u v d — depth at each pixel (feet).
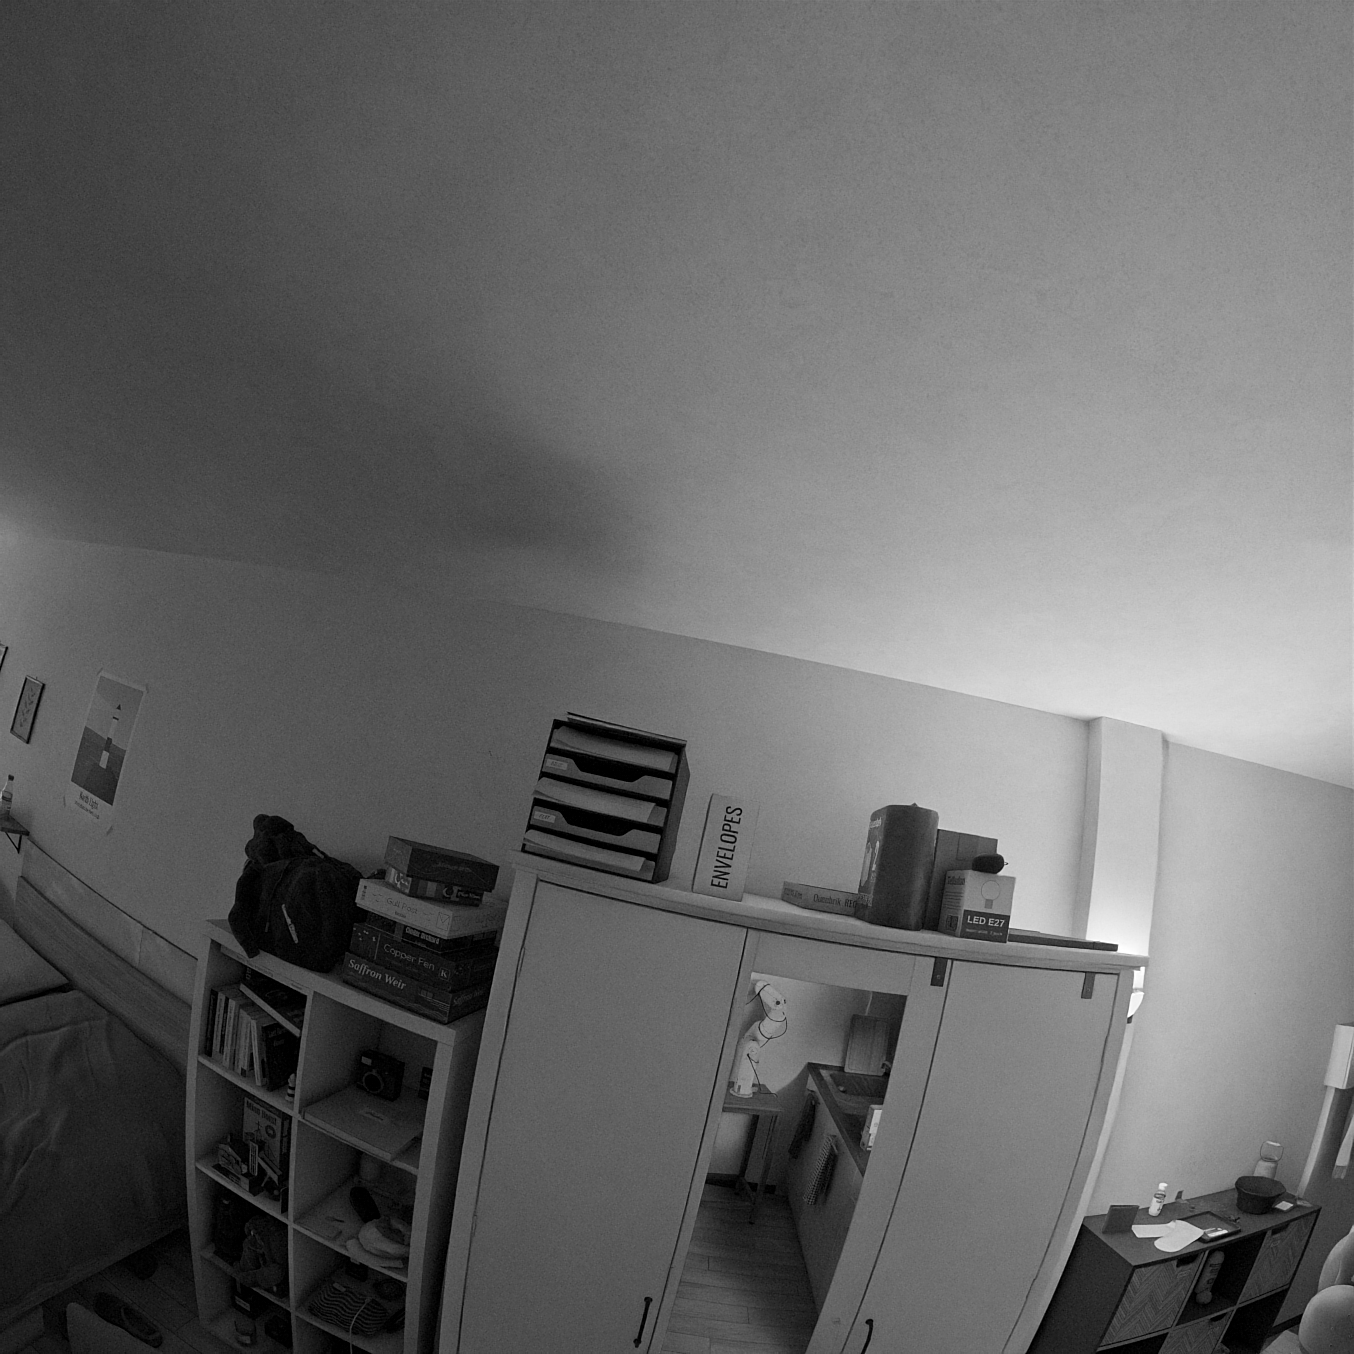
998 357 2.012
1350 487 1.744
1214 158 0.902
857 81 1.125
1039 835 5.274
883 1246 2.772
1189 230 1.177
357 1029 4.293
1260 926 4.921
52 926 4.621
